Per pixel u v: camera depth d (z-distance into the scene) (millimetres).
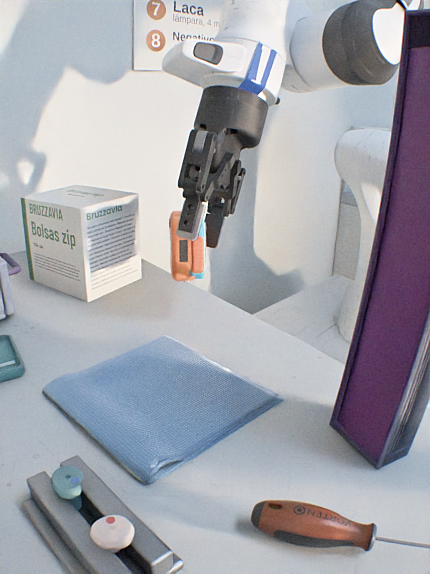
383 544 243
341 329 857
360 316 308
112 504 246
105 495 252
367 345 305
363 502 276
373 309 298
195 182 417
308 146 1108
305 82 499
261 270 1154
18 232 726
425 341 260
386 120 1299
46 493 250
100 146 766
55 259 568
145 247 906
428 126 233
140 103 782
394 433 289
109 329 494
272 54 430
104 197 557
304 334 855
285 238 1171
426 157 239
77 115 717
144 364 422
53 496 248
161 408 363
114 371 405
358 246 1261
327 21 422
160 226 911
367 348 305
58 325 500
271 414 366
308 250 1253
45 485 256
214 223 513
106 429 326
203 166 412
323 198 1218
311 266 1288
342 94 1124
